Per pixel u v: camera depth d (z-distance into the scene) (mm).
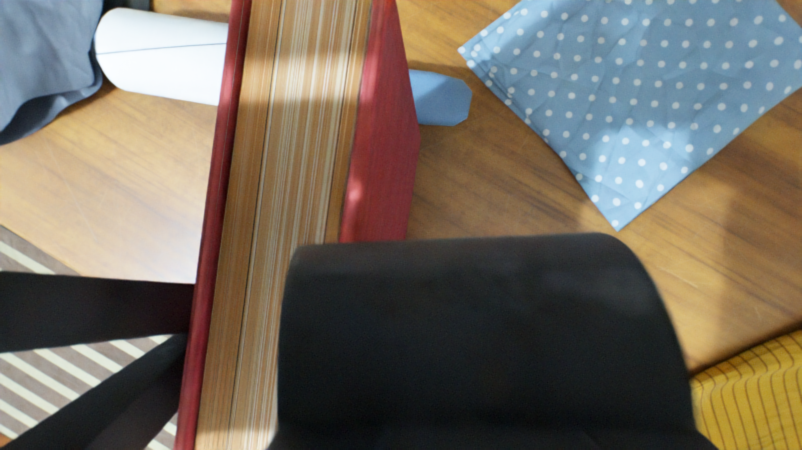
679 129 243
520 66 250
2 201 300
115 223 292
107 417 60
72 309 53
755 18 231
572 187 257
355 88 62
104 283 57
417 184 267
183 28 227
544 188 259
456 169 264
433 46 259
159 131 283
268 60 63
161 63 228
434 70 260
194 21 233
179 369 73
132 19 231
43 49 262
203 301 65
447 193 266
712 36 237
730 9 232
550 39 247
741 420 255
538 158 258
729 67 237
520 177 260
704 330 255
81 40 263
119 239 293
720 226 250
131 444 62
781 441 254
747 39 233
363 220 66
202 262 65
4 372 1305
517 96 251
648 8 240
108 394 64
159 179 286
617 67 245
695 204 250
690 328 256
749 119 236
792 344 241
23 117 289
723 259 251
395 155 105
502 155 260
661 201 252
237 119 64
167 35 226
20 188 298
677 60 241
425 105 231
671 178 247
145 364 71
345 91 62
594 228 258
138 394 64
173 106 281
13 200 299
